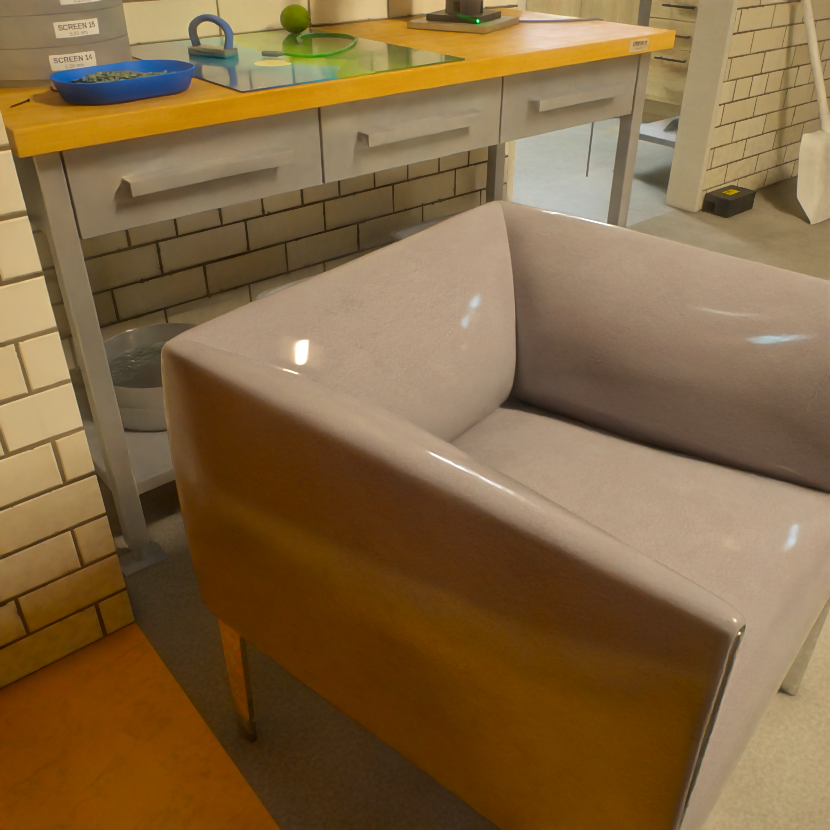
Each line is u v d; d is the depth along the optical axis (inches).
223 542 39.70
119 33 56.79
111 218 51.68
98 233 51.55
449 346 44.09
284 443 32.59
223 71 58.25
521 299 49.40
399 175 93.33
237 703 49.93
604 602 24.77
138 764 50.16
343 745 51.31
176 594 62.38
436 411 43.48
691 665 23.59
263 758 50.53
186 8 70.48
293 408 32.08
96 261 74.86
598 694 26.58
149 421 66.21
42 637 55.27
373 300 42.37
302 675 40.39
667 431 45.76
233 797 48.33
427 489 28.28
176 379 36.44
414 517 29.01
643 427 46.44
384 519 30.16
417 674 33.09
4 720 52.81
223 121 51.95
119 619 58.93
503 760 31.76
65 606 55.41
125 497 61.18
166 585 63.19
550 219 50.41
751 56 128.50
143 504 71.58
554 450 44.61
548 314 47.85
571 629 26.09
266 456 33.78
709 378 43.29
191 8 70.75
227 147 54.69
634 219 134.20
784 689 54.64
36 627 54.61
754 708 34.98
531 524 26.07
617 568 24.41
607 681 26.06
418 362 42.54
